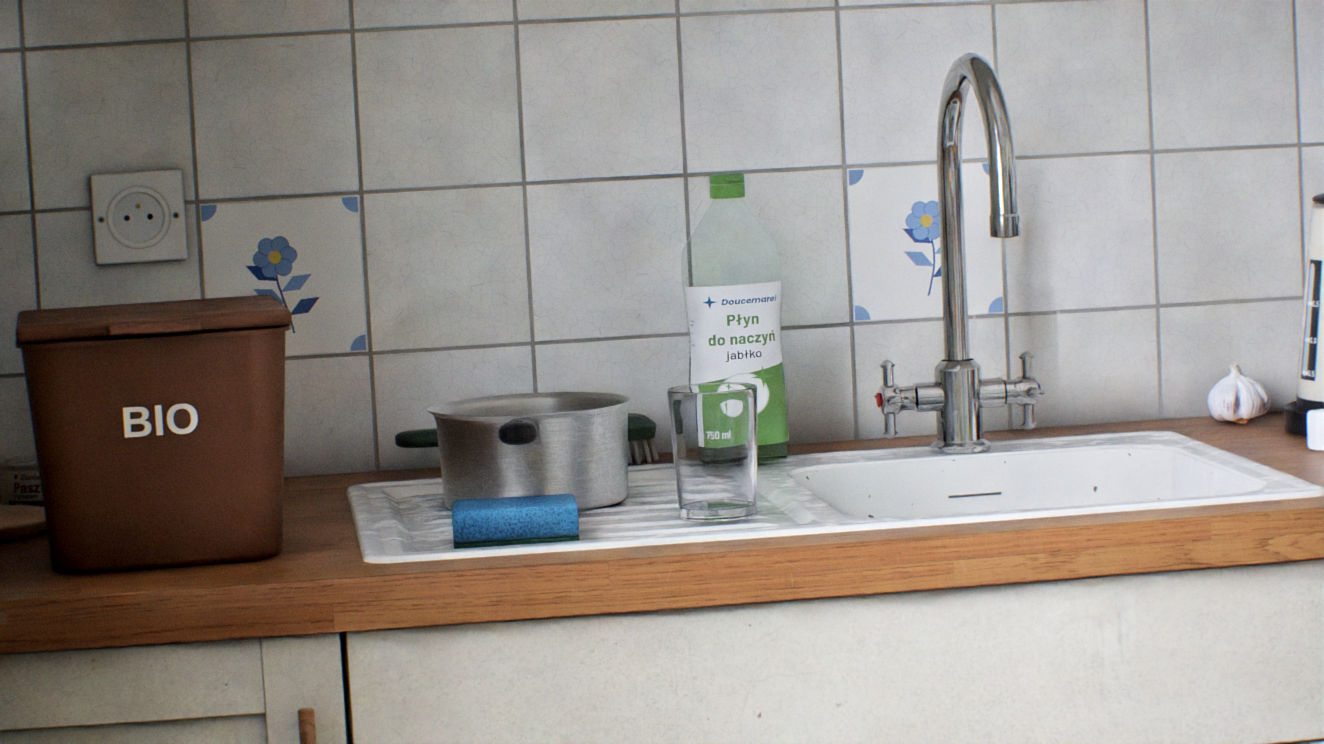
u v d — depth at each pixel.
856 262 2.781
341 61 2.698
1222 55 2.811
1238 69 2.814
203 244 2.697
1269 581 2.264
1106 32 2.793
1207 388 2.841
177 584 2.153
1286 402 2.853
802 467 2.607
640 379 2.764
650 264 2.755
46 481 2.212
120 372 2.196
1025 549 2.216
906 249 2.786
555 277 2.745
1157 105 2.807
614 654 2.200
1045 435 2.759
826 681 2.224
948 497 2.630
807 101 2.760
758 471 2.594
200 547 2.230
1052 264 2.807
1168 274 2.824
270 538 2.246
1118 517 2.252
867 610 2.223
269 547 2.247
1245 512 2.243
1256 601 2.264
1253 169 2.826
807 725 2.225
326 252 2.713
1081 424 2.827
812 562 2.195
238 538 2.235
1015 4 2.778
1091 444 2.661
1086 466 2.646
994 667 2.240
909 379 2.800
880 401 2.644
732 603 2.190
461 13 2.709
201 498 2.224
